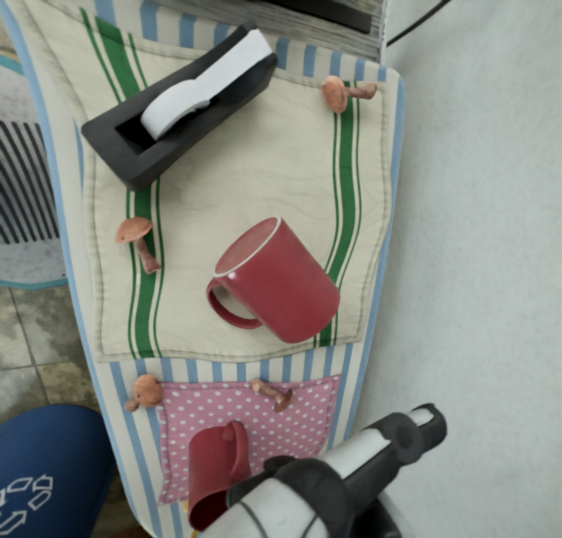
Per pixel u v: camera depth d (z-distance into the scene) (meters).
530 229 0.229
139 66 0.200
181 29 0.203
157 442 0.325
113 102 0.204
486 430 0.272
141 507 0.352
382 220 0.331
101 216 0.229
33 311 0.952
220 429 0.342
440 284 0.345
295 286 0.228
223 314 0.289
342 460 0.093
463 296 0.310
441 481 0.330
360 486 0.086
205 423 0.339
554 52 0.208
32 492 0.808
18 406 1.043
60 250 0.717
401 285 0.422
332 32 0.259
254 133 0.253
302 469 0.085
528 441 0.233
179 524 0.389
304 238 0.305
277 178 0.275
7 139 0.604
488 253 0.275
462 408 0.305
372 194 0.315
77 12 0.181
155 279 0.265
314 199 0.295
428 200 0.358
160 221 0.250
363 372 0.406
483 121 0.265
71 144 0.203
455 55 0.288
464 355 0.307
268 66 0.182
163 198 0.245
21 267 0.694
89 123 0.158
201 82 0.185
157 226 0.250
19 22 0.175
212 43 0.214
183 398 0.317
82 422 1.067
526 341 0.235
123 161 0.173
